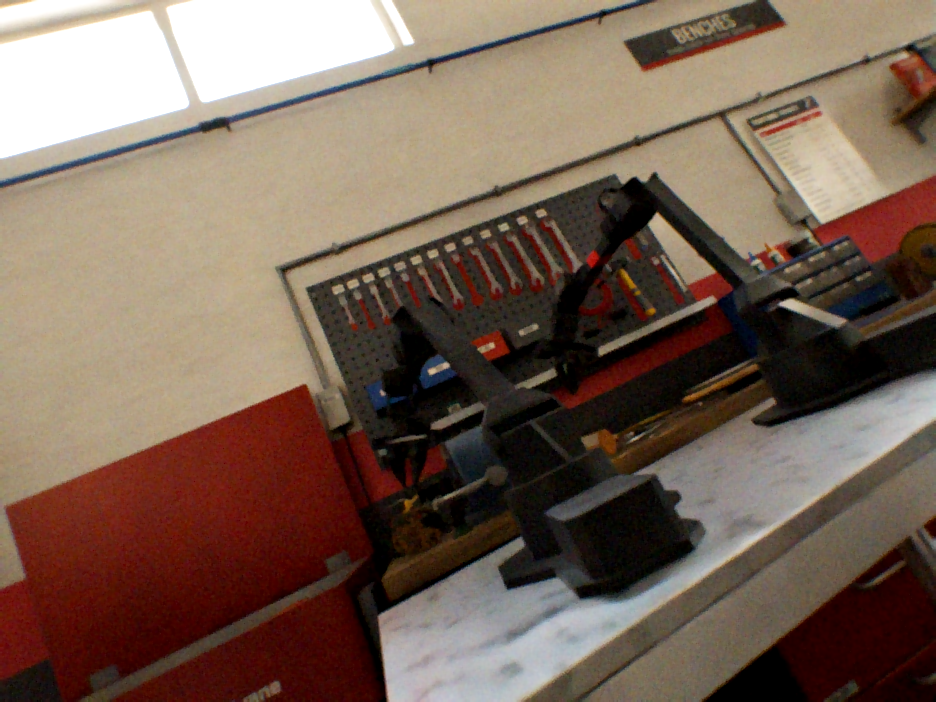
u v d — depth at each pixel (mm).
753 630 285
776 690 945
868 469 338
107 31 2216
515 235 1833
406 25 2201
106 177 1833
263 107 1919
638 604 291
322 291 1732
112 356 1630
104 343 1641
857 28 2465
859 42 2434
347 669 891
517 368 1708
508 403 570
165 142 1902
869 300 1701
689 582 287
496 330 1745
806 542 311
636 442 1086
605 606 313
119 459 1533
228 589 1398
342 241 1838
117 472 1421
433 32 2203
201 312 1704
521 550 581
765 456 497
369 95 2061
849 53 2403
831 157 2162
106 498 1403
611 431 1672
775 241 2015
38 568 1345
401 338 741
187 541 1409
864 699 897
